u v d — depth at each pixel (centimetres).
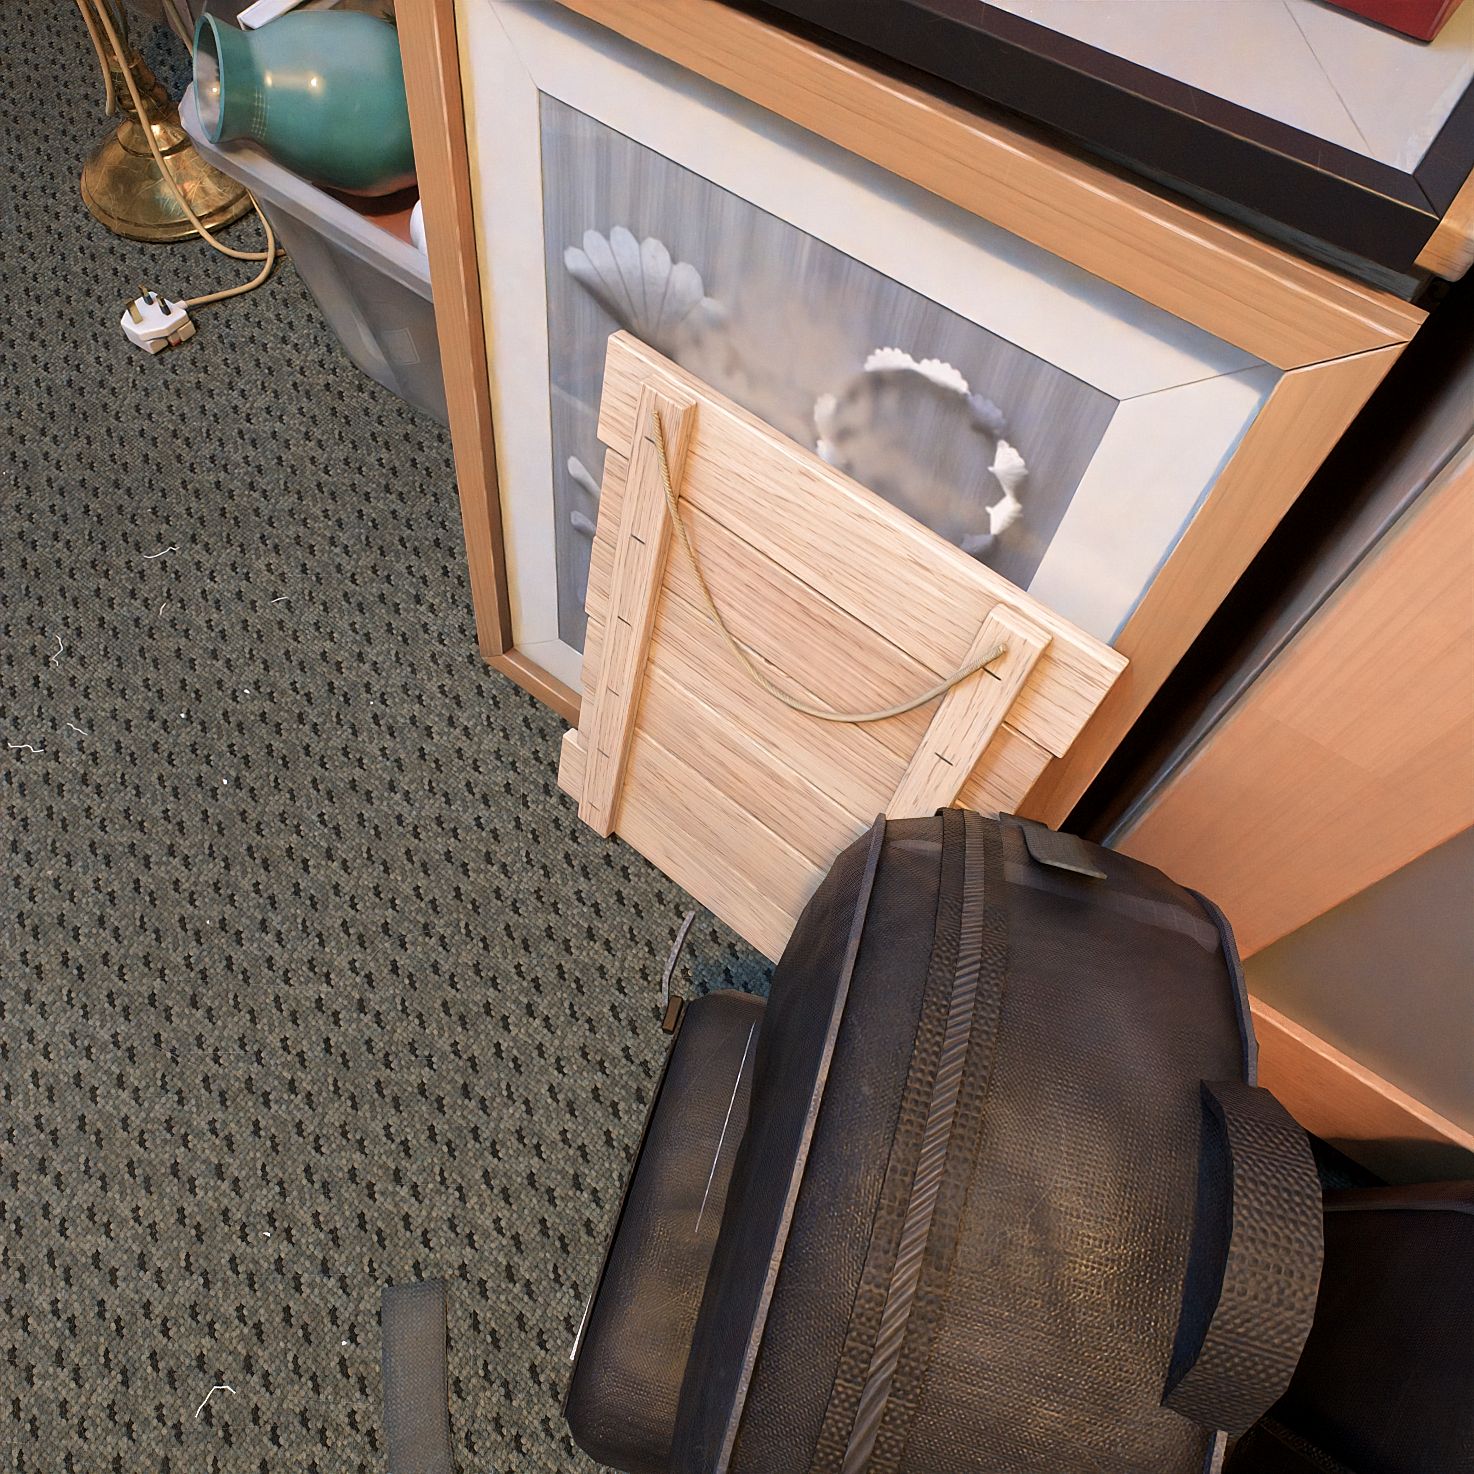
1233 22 35.4
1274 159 32.1
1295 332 34.7
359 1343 68.8
